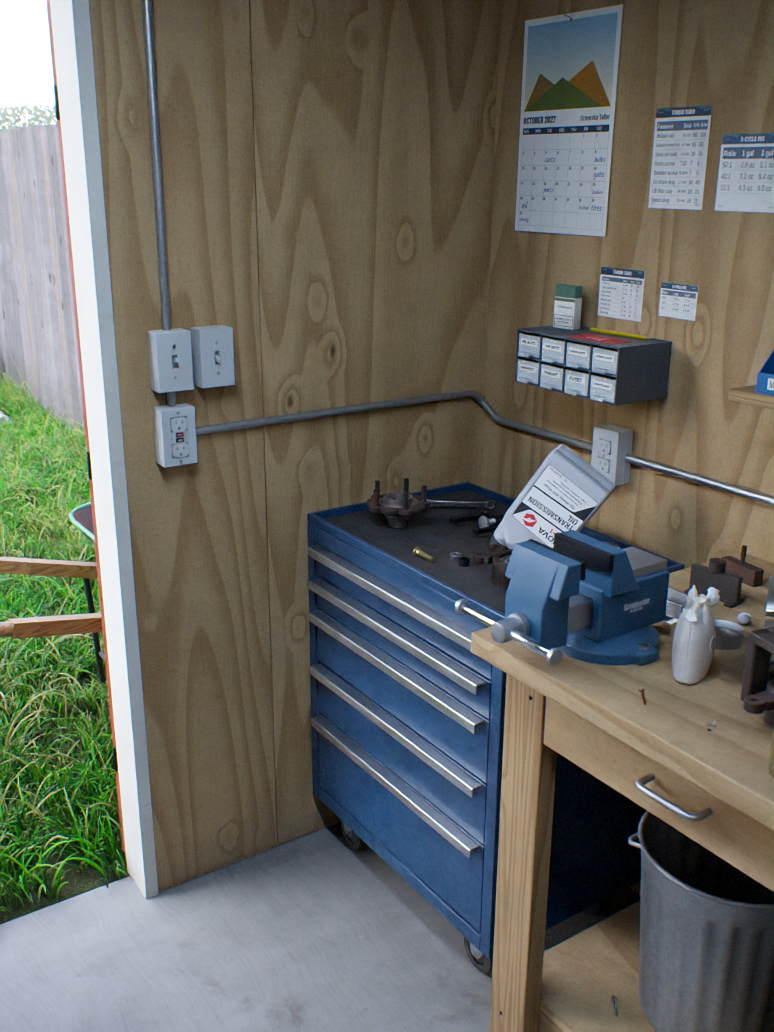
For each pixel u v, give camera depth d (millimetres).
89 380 2032
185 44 1882
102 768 2666
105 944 2209
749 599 1735
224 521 2197
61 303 6166
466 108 2263
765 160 1770
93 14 1780
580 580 1421
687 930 1599
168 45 1866
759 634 1317
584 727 1497
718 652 1541
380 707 2170
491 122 2310
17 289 6911
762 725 1337
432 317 2363
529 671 1500
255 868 2453
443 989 2093
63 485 5249
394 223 2237
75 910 2310
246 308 2093
